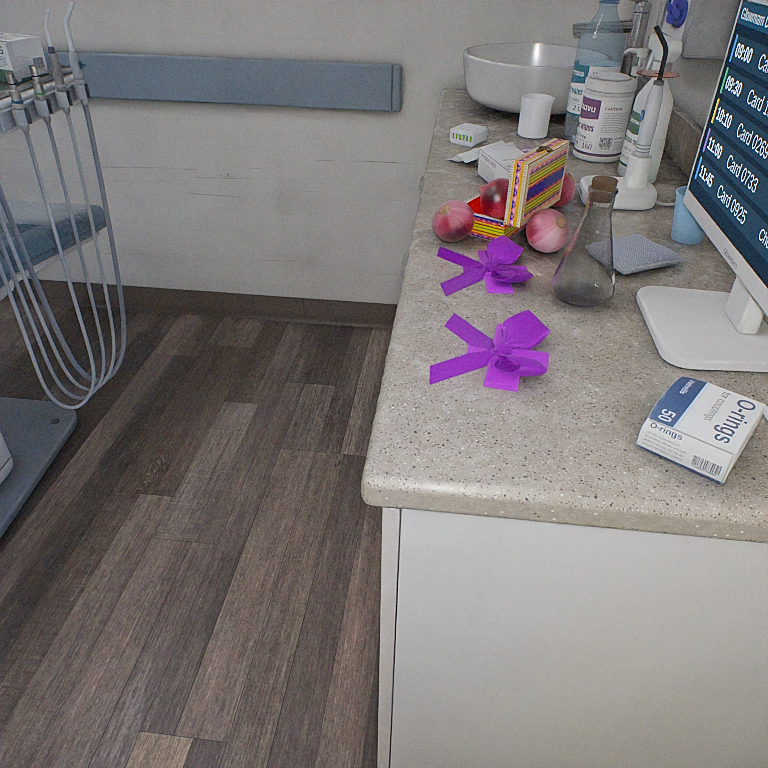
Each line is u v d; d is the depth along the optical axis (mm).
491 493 597
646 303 865
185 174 2338
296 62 2057
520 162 969
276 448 1997
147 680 1383
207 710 1332
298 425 2090
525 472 614
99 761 1248
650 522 591
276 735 1294
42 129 2302
